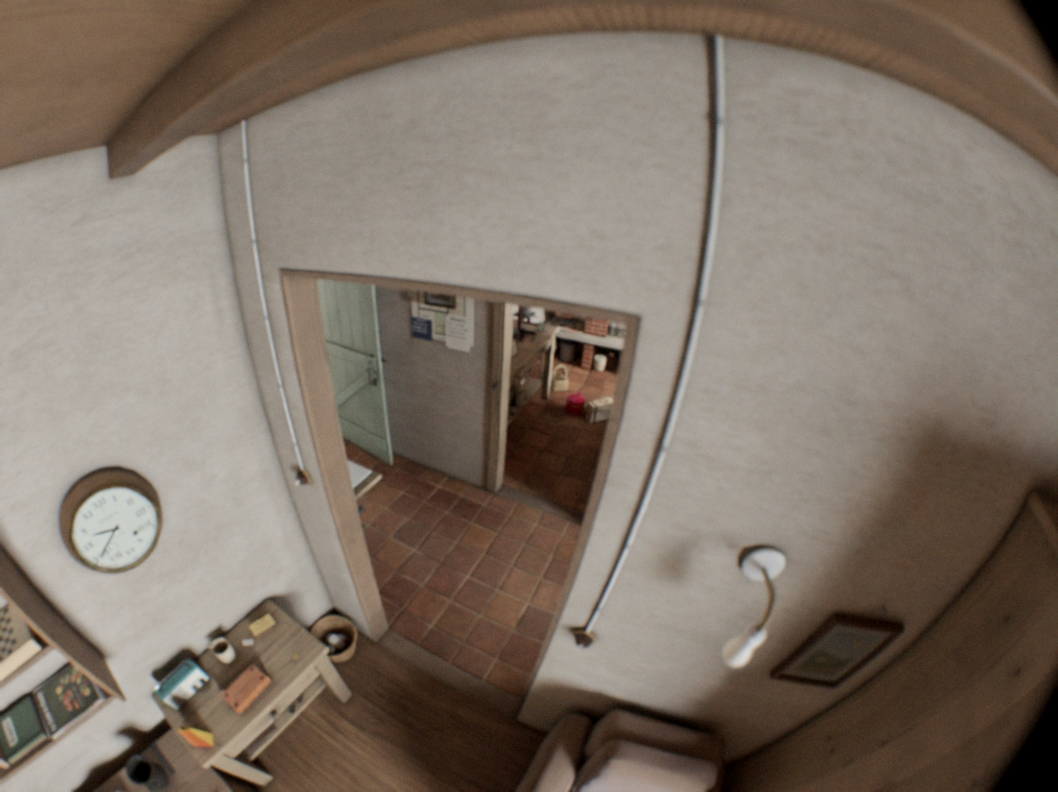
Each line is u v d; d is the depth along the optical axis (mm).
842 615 467
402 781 1176
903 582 372
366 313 2778
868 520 414
